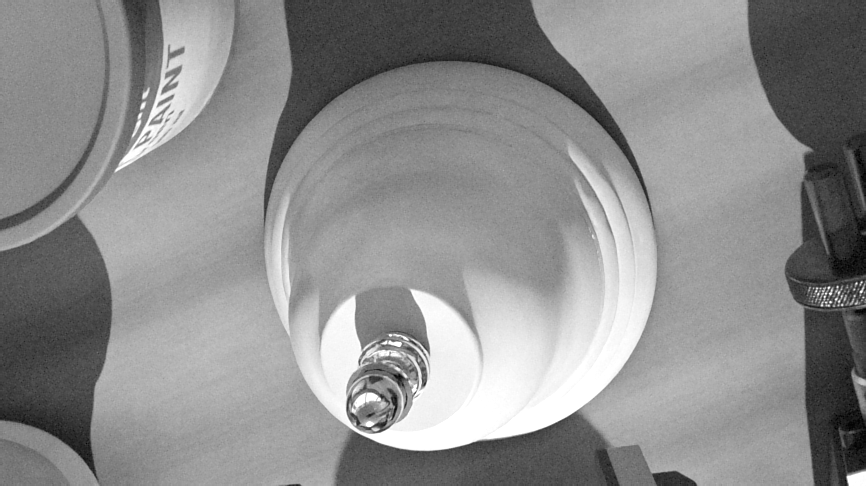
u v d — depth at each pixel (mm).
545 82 349
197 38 331
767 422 367
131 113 290
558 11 343
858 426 329
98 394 409
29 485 405
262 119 369
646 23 339
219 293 389
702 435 372
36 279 400
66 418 414
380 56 356
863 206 312
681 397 370
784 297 355
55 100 291
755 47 335
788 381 362
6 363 413
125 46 282
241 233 381
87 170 293
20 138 296
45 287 400
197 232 384
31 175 299
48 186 299
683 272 358
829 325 354
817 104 336
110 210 387
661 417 373
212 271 387
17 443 403
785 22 331
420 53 354
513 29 347
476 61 351
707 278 357
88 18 283
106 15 280
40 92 291
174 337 396
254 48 363
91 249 393
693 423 372
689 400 370
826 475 369
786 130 340
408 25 352
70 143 294
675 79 342
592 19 342
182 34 320
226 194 378
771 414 366
